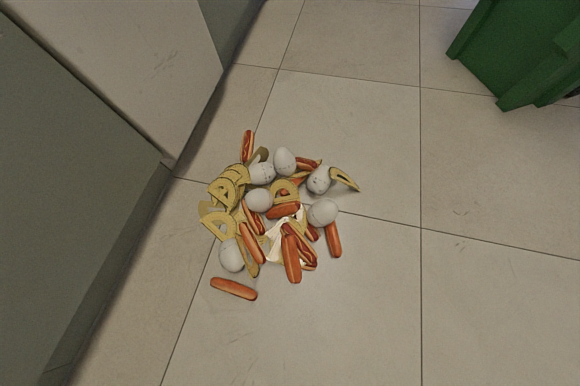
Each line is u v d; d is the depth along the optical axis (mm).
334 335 562
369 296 596
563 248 629
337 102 892
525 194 700
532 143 778
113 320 594
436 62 969
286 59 1015
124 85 462
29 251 370
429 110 857
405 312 577
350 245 654
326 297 599
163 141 603
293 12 1171
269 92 931
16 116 323
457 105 862
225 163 790
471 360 530
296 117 867
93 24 385
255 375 534
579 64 681
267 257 608
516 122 818
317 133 831
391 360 536
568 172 726
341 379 524
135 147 534
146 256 663
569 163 740
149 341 571
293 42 1065
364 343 552
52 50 348
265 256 636
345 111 871
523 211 678
